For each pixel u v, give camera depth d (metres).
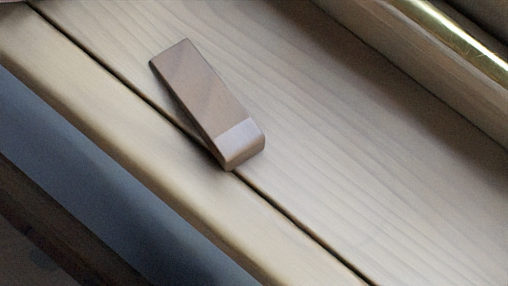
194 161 0.479
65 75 0.492
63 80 0.492
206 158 0.480
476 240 0.469
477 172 0.480
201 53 0.498
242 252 0.467
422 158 0.482
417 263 0.464
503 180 0.479
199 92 0.479
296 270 0.462
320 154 0.481
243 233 0.467
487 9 0.440
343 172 0.479
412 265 0.464
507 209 0.474
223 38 0.501
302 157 0.481
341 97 0.491
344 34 0.503
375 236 0.468
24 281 0.680
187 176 0.476
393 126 0.487
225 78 0.494
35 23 0.502
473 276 0.463
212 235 0.474
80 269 1.193
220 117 0.471
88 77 0.492
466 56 0.404
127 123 0.485
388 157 0.482
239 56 0.498
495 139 0.485
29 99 0.716
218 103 0.475
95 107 0.487
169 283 0.932
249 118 0.469
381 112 0.489
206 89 0.480
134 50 0.498
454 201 0.475
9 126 0.881
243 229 0.468
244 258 0.468
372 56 0.499
